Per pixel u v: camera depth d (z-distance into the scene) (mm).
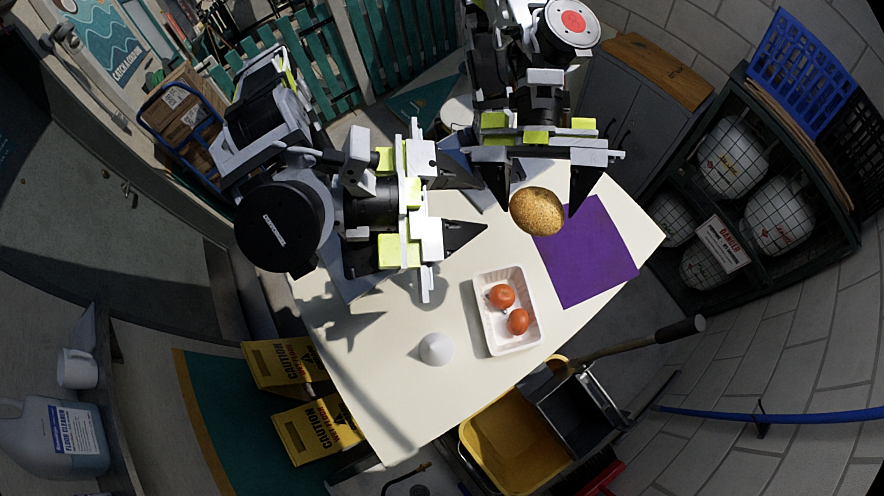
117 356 455
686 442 561
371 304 606
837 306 246
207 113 1109
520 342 519
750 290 778
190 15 2641
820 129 262
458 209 673
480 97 522
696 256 1105
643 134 993
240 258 1765
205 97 1054
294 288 644
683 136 809
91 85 575
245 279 1690
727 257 838
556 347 521
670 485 456
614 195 638
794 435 195
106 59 686
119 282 697
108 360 303
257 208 160
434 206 685
